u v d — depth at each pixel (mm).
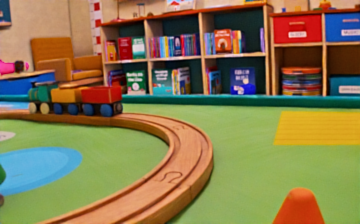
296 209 74
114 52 3432
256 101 524
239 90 2751
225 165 275
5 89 2707
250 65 2955
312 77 2411
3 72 2885
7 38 3137
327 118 408
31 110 545
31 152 350
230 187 230
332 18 2174
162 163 257
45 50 3481
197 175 227
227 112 493
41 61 3346
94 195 232
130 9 3464
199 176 226
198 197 219
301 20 2282
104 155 325
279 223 76
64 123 498
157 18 3028
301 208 73
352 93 2261
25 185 255
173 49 2966
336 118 404
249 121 425
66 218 178
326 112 443
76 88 514
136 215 182
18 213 206
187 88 3171
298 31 2310
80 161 310
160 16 2922
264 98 517
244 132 374
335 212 180
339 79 2283
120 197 206
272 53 2440
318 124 382
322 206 189
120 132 416
